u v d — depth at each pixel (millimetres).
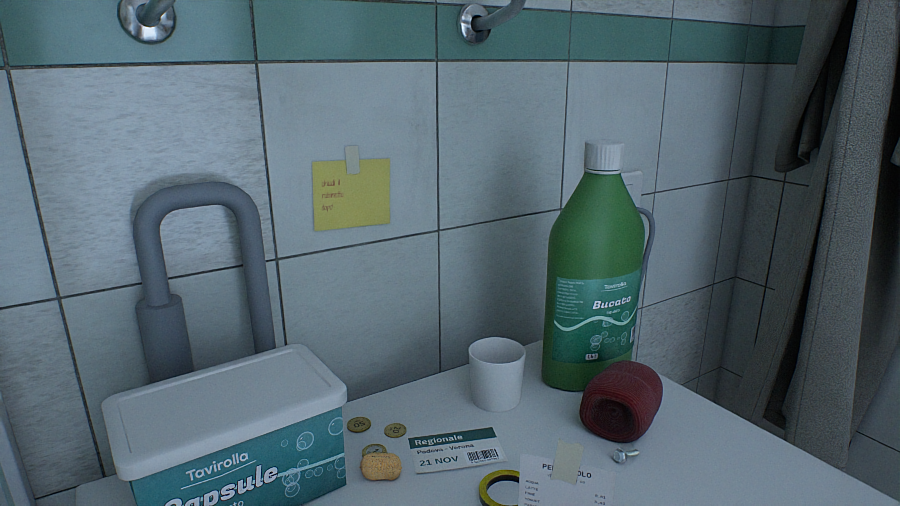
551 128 753
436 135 665
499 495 477
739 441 541
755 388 923
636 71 808
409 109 636
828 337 798
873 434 925
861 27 704
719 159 970
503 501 471
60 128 469
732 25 895
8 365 493
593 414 551
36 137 461
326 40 567
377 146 628
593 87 773
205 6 502
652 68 824
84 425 541
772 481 487
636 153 853
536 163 755
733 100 948
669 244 957
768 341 900
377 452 501
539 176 764
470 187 709
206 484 405
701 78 888
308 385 461
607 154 563
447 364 767
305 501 465
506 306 795
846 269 771
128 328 540
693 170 939
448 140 674
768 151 1001
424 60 632
